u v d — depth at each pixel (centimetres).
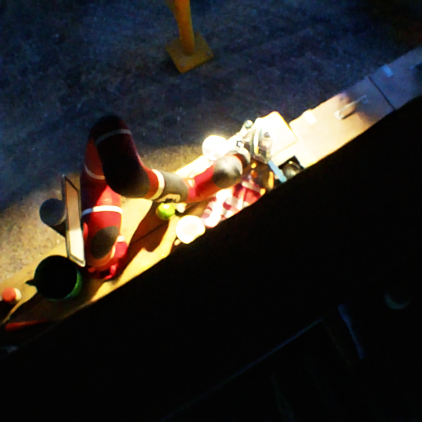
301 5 343.1
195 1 348.5
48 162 326.7
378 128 60.8
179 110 329.3
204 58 333.7
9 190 323.8
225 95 330.0
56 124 332.6
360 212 58.0
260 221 58.5
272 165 205.4
